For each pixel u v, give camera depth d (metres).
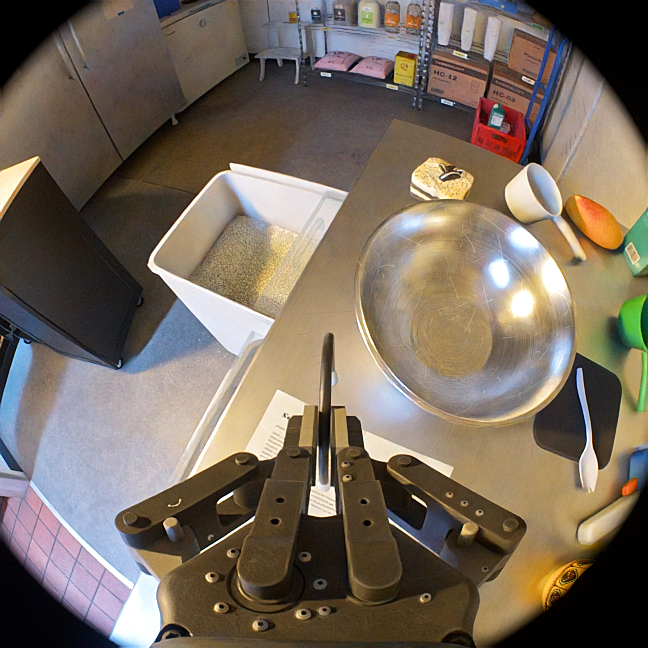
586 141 0.942
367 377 0.361
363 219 0.454
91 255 1.042
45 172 0.730
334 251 0.434
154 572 0.066
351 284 0.411
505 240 0.343
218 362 1.338
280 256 0.968
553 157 1.376
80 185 1.570
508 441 0.312
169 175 1.887
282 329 0.393
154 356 1.369
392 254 0.365
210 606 0.054
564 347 0.268
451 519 0.084
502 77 1.460
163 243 0.742
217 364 1.334
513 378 0.318
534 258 0.320
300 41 1.871
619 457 0.269
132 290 1.335
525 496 0.280
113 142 1.650
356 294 0.296
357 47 2.123
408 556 0.070
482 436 0.319
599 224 0.383
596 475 0.259
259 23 2.182
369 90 2.176
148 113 1.778
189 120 2.180
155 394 1.295
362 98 2.118
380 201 0.467
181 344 1.384
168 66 1.684
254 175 0.810
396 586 0.057
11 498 1.059
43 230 0.783
